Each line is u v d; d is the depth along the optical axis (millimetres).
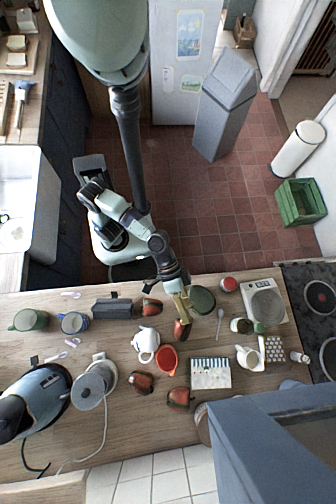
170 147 2315
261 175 2307
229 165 2311
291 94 2786
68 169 1589
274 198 2223
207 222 2054
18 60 1206
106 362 759
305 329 903
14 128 1095
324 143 1945
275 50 2429
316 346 884
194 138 2230
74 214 1631
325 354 870
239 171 2296
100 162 648
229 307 901
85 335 813
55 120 1416
